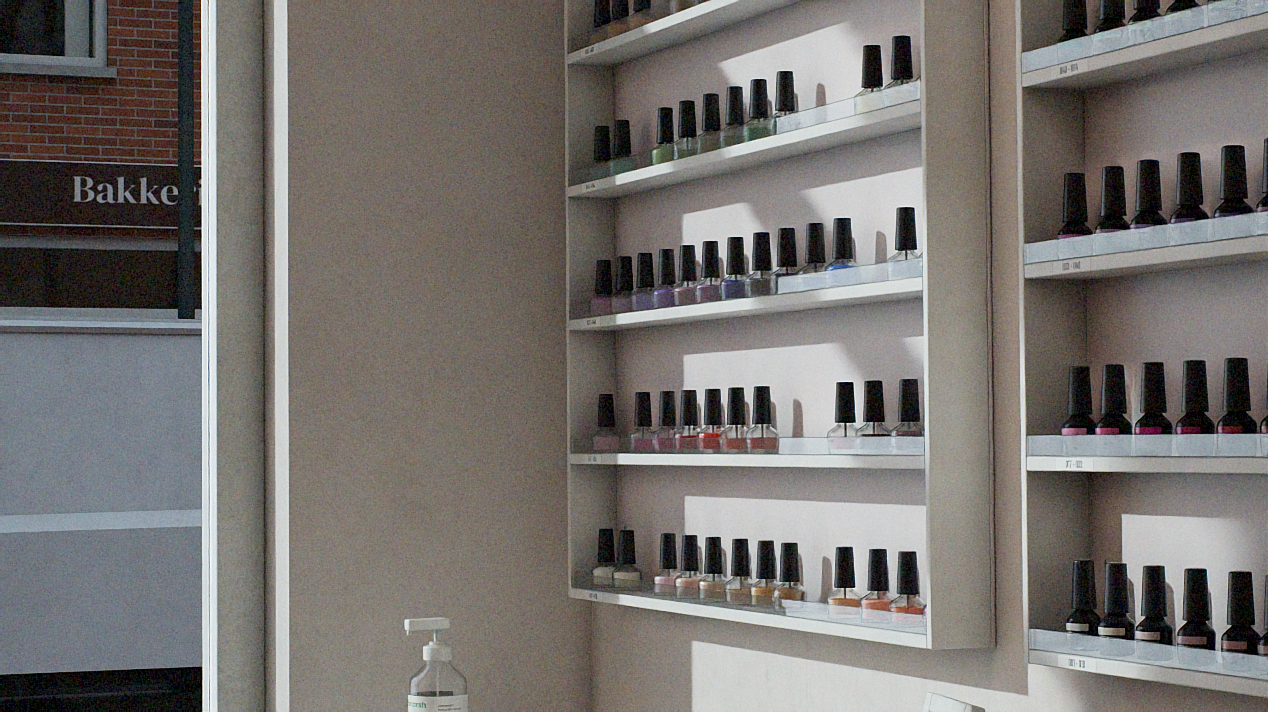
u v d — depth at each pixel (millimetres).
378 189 2860
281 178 2844
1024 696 2092
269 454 2882
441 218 2887
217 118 2890
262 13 2914
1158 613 1861
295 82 2827
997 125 2136
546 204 2936
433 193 2884
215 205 2888
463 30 2904
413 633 2858
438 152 2888
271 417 2876
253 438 2893
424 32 2886
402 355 2864
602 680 2912
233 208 2893
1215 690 1856
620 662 2864
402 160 2872
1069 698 2031
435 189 2885
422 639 2862
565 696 2925
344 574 2830
